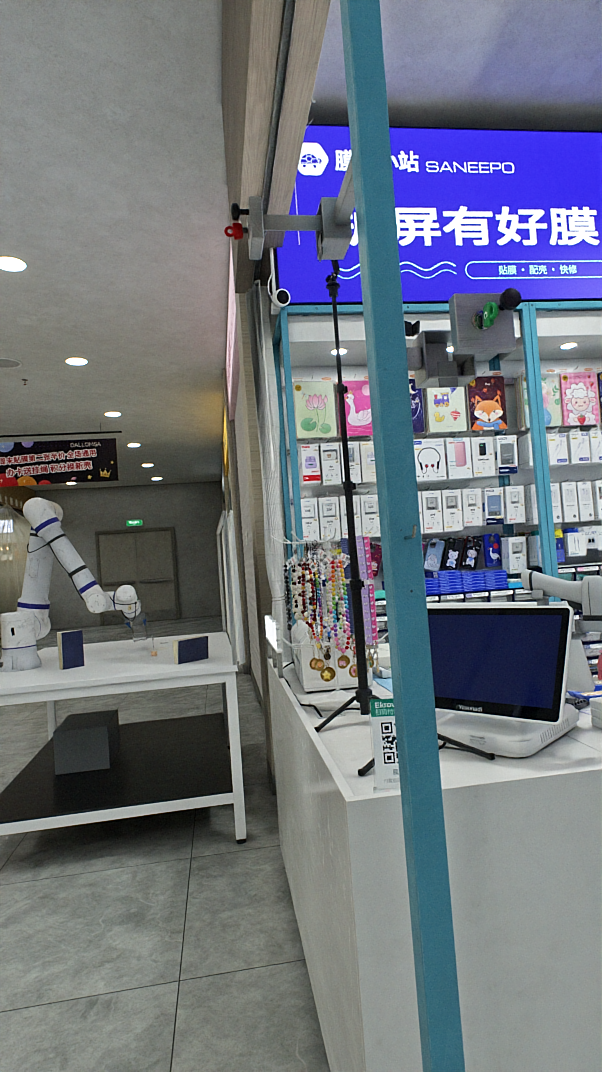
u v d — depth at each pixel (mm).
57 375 7122
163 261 4698
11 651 3128
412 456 742
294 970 1886
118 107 3136
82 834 3001
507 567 3017
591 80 2779
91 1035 1686
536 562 2989
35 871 2657
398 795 998
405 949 988
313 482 2830
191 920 2195
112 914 2273
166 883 2467
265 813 3085
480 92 2797
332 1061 1365
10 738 4974
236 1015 1717
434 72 2661
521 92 2817
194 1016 1726
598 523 3277
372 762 1183
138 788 2884
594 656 2904
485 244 2844
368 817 990
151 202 3946
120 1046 1639
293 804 1865
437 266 2807
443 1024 714
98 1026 1717
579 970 1026
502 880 1016
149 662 3074
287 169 2181
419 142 2823
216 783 2871
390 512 735
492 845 1016
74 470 9340
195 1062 1567
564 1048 1017
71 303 5299
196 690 6378
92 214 4032
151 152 3483
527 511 3041
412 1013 985
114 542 16063
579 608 1245
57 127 3245
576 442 3039
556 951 1023
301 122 1956
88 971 1957
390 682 2007
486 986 1003
